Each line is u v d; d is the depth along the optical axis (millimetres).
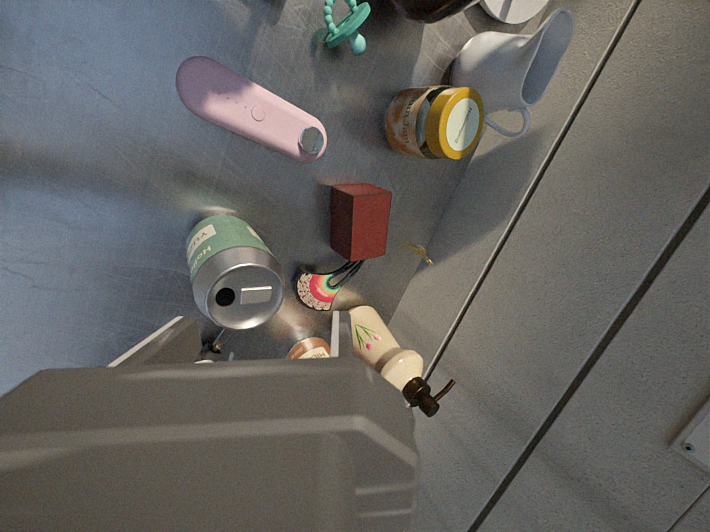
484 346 387
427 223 436
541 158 377
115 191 230
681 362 254
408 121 288
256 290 208
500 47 293
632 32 327
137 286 267
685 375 251
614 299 296
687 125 279
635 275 287
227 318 207
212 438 62
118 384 74
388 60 301
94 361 274
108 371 79
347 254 324
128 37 199
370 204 304
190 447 60
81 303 249
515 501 328
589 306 310
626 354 281
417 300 488
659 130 294
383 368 335
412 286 502
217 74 212
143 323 283
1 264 213
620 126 319
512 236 387
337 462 59
